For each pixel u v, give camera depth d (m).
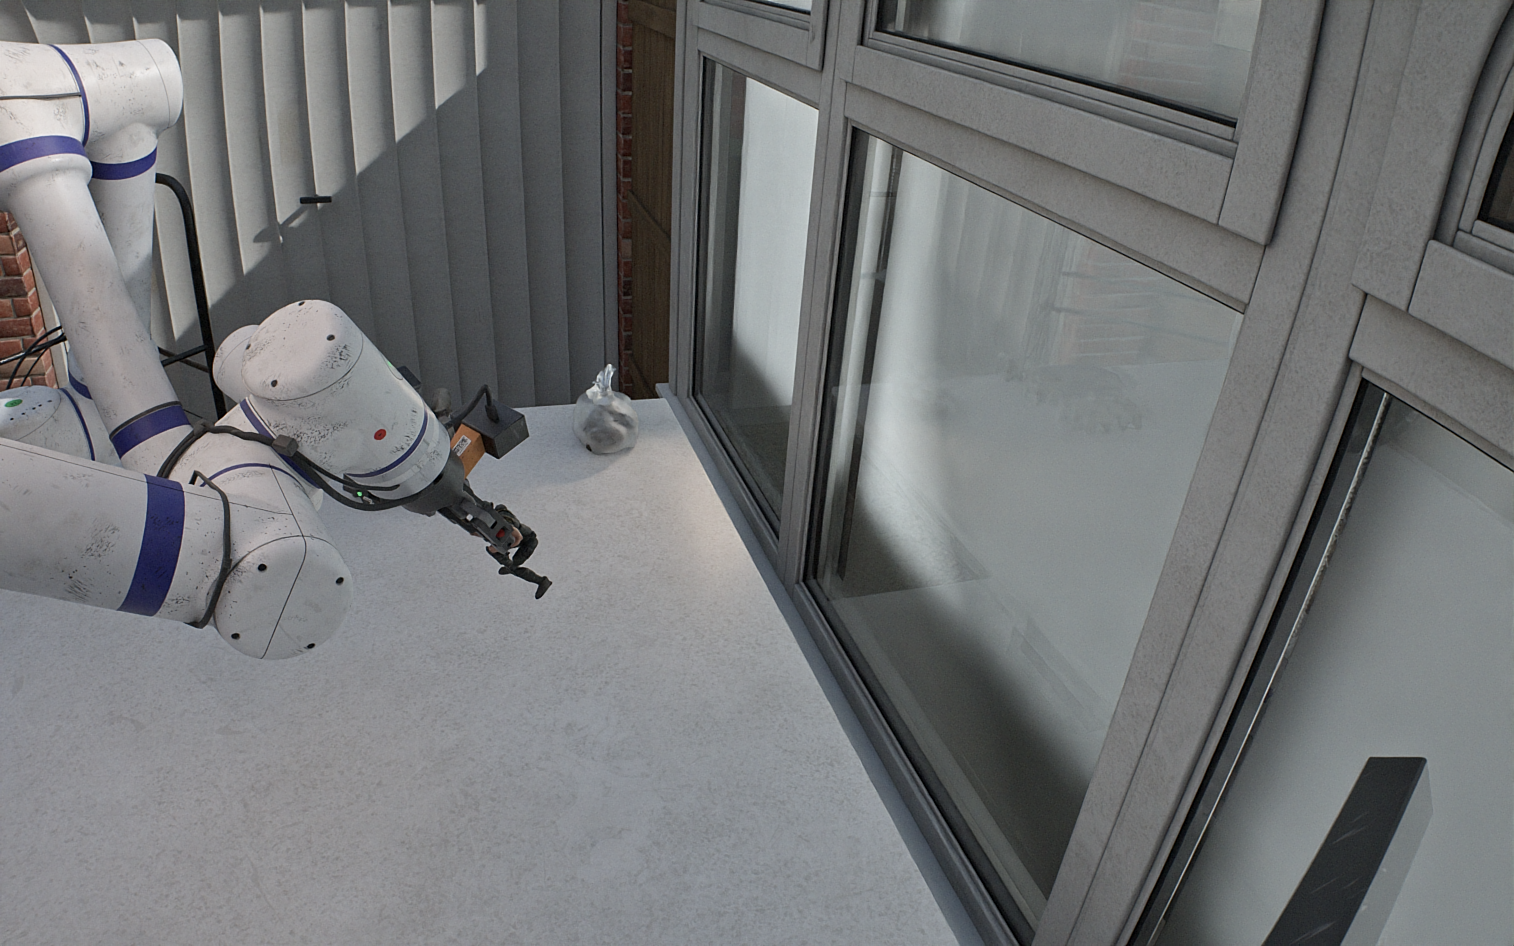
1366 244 0.675
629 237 3.591
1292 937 0.286
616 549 1.660
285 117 3.124
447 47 3.192
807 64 1.660
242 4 2.889
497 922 1.021
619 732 1.283
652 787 1.205
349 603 0.702
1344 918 0.283
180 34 2.856
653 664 1.406
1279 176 0.747
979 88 1.154
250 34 2.948
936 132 1.288
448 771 1.202
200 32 2.882
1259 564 0.828
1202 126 0.841
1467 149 0.590
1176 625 0.937
